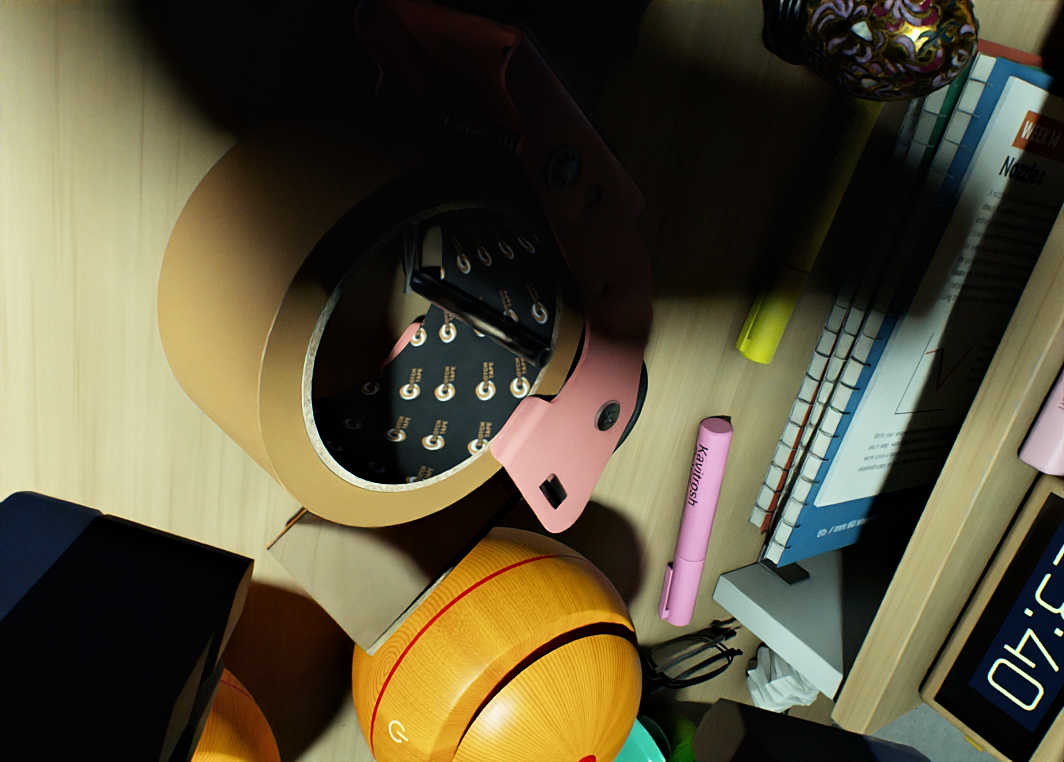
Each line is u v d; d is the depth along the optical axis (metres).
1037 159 0.437
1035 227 0.470
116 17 0.215
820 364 0.459
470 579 0.319
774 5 0.322
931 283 0.430
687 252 0.370
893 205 0.416
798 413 0.471
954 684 0.439
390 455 0.259
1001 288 0.479
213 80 0.234
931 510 0.401
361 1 0.238
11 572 0.050
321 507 0.230
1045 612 0.408
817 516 0.477
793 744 0.061
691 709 0.567
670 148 0.338
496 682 0.308
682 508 0.456
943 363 0.478
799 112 0.371
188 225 0.222
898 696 0.447
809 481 0.460
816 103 0.375
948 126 0.397
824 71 0.315
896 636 0.421
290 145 0.220
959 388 0.505
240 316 0.205
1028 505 0.414
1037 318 0.358
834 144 0.381
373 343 0.301
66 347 0.243
